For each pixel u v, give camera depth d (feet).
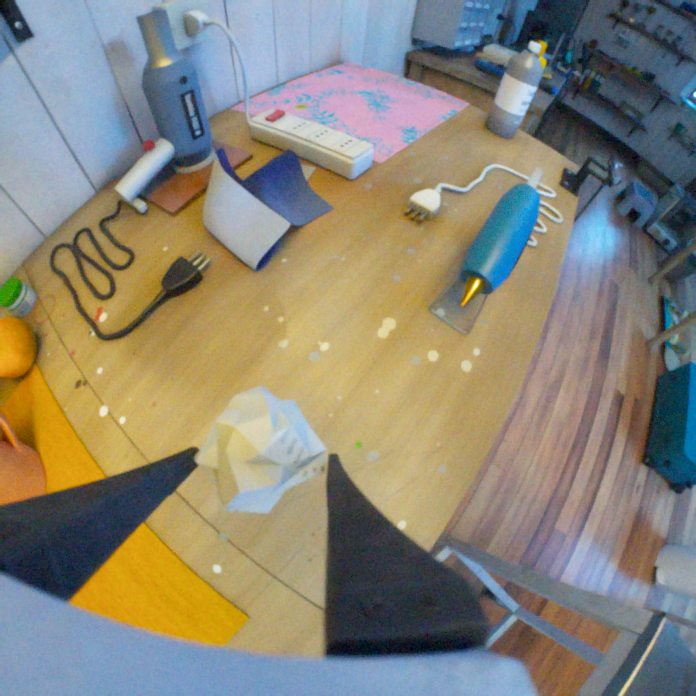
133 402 0.818
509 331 1.006
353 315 0.987
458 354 0.957
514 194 0.783
